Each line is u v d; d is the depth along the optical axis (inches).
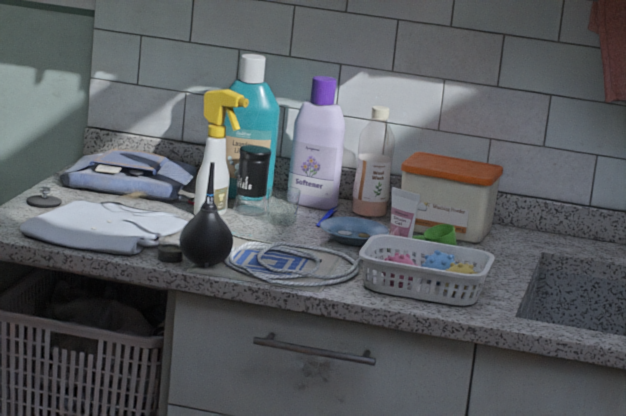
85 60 131.70
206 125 130.13
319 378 108.46
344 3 125.16
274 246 114.58
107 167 124.69
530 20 122.20
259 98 123.55
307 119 123.78
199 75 129.26
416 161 122.12
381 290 107.96
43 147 134.38
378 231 119.13
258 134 123.96
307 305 106.56
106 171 123.75
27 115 134.03
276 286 107.50
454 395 106.54
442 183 120.10
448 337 104.84
